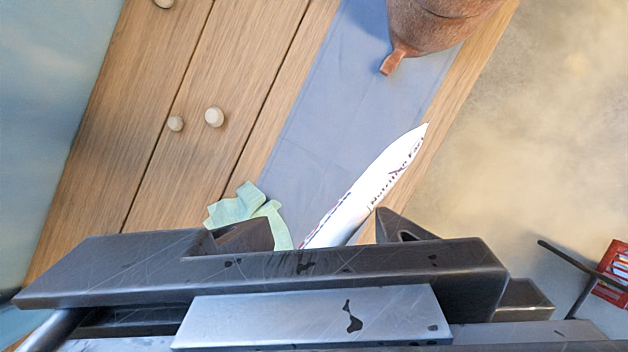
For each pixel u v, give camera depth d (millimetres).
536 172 1217
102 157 436
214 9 396
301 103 397
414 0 280
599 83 1158
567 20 1146
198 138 418
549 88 1178
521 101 1194
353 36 381
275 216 407
